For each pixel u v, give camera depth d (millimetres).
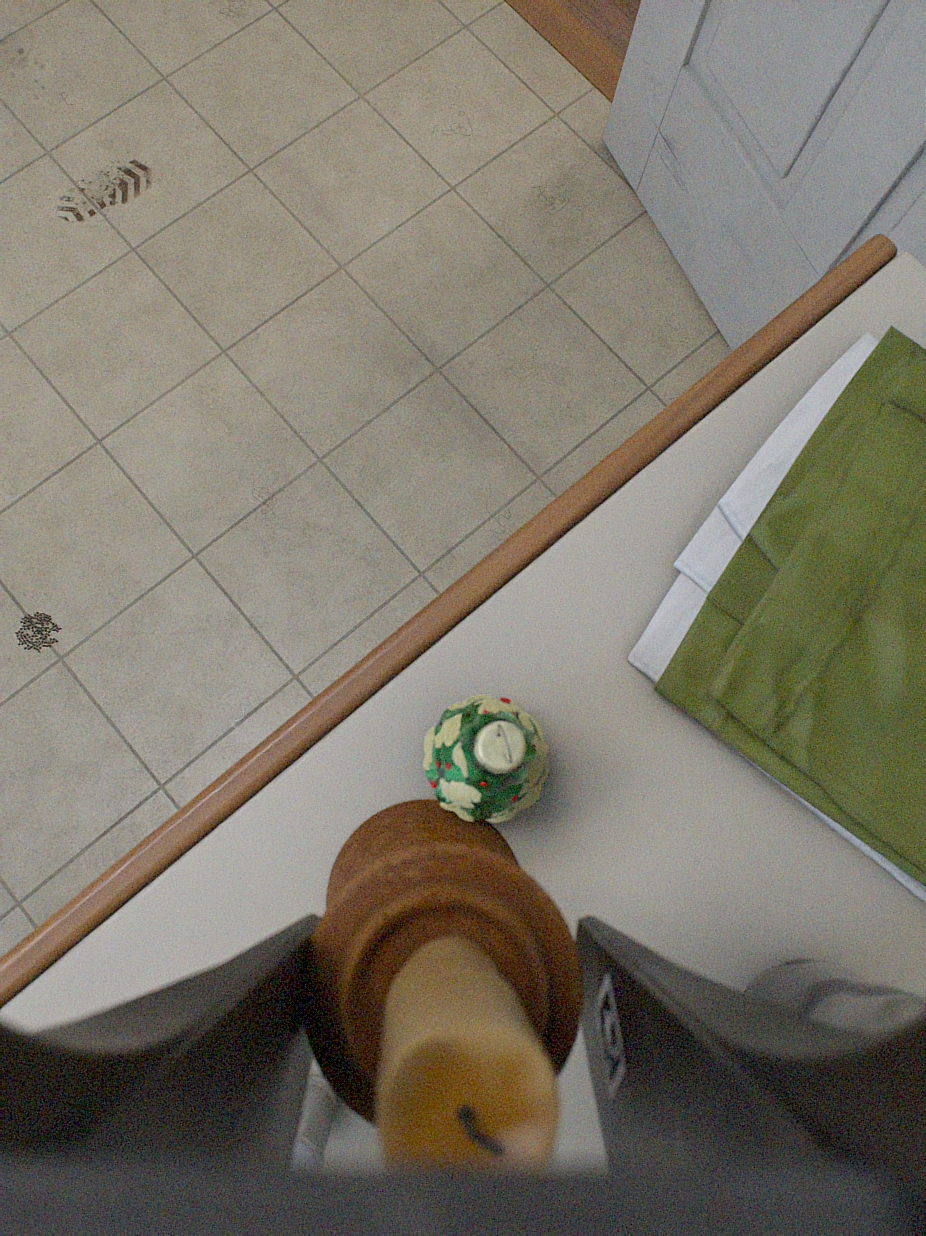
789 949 255
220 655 1173
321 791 259
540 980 116
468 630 273
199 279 1300
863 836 255
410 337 1293
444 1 1437
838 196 972
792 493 263
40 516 1206
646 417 1281
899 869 254
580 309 1317
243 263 1309
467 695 268
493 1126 70
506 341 1299
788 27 937
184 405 1253
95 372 1258
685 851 260
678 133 1189
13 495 1211
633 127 1281
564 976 122
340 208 1338
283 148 1358
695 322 1321
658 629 271
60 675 1157
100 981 245
